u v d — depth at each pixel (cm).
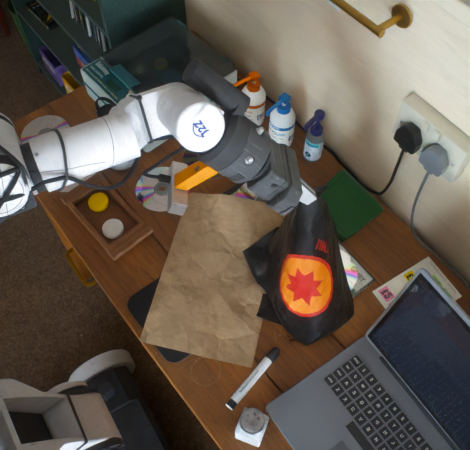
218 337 103.9
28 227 201.2
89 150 68.7
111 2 130.6
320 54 111.9
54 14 171.4
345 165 127.6
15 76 240.0
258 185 80.5
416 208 114.3
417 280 87.4
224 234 114.8
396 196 117.8
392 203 120.5
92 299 187.3
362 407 96.6
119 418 149.2
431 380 92.2
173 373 100.8
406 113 95.7
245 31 130.2
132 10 136.5
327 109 120.9
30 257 195.0
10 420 85.9
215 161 76.3
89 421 103.4
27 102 232.2
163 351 102.5
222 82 73.5
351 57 104.5
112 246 111.1
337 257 103.3
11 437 84.1
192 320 105.5
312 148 120.4
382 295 108.9
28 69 242.2
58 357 176.9
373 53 98.9
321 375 99.6
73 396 104.8
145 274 110.8
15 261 194.1
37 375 173.8
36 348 178.3
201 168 82.1
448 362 87.6
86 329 181.9
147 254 113.1
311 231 92.3
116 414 149.7
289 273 97.9
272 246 107.8
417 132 94.5
